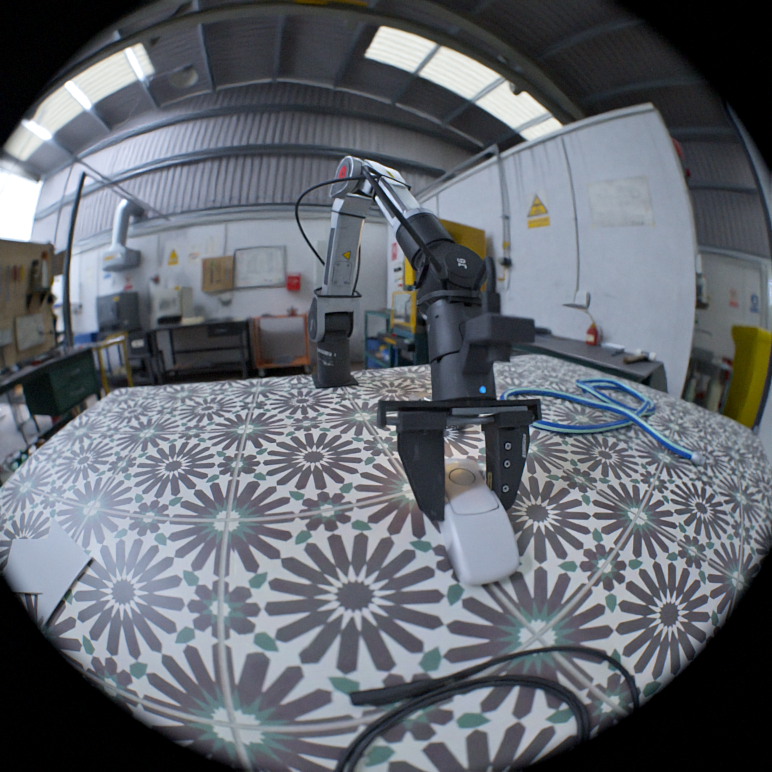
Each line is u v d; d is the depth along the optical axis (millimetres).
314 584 118
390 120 3181
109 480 146
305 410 388
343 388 493
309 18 973
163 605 63
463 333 198
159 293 2326
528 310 1544
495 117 2964
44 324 592
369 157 3373
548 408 386
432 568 133
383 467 255
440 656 66
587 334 1039
